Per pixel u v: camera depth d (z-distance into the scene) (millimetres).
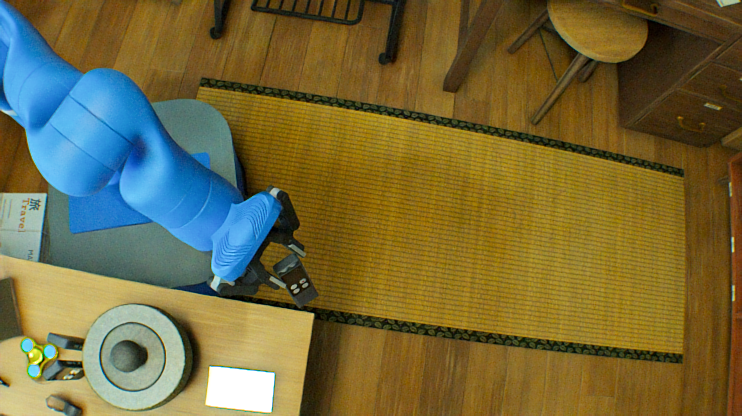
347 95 1733
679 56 1474
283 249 1589
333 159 1671
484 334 1591
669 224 1750
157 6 1745
